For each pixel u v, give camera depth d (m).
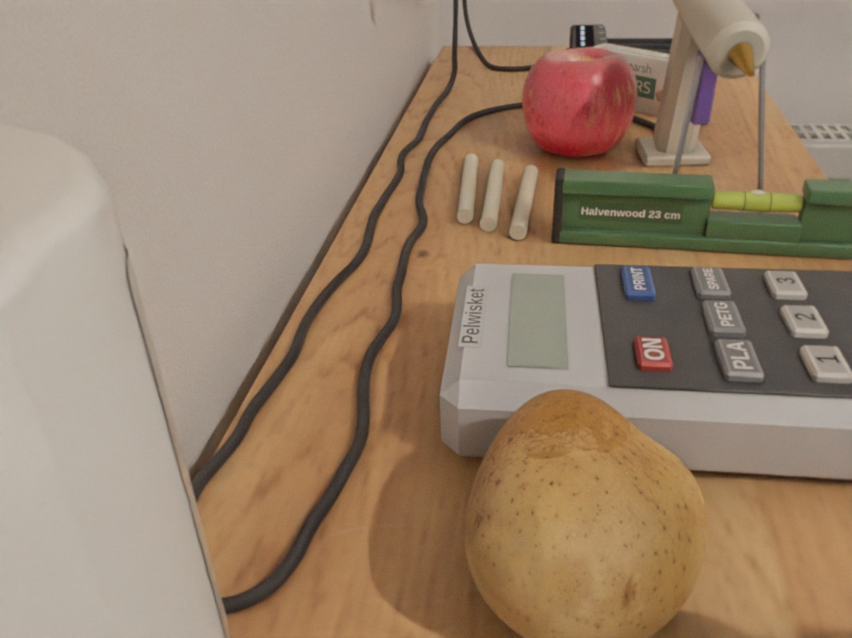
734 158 0.591
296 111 0.462
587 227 0.478
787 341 0.316
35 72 0.231
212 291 0.360
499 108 0.699
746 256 0.462
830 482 0.306
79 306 0.083
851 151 0.916
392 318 0.407
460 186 0.564
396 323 0.406
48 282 0.078
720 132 0.639
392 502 0.304
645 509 0.227
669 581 0.227
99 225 0.088
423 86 0.777
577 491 0.226
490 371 0.307
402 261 0.459
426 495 0.307
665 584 0.226
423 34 0.876
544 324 0.333
